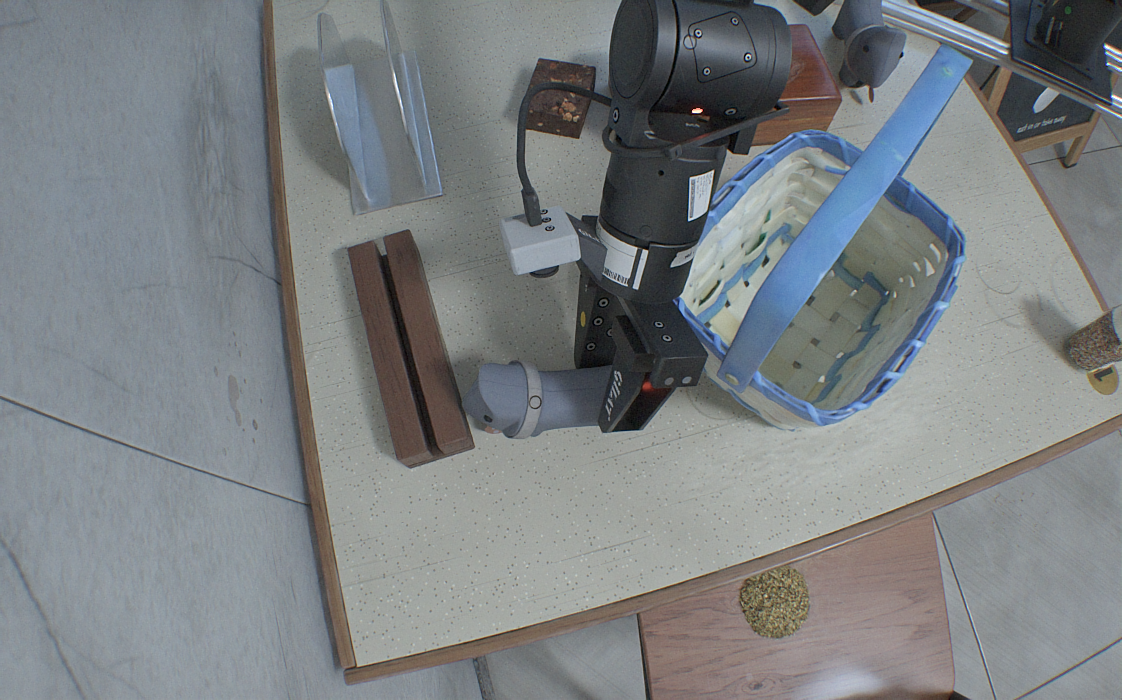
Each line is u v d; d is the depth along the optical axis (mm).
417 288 468
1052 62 561
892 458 451
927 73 288
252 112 576
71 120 268
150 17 375
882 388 348
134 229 315
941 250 398
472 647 415
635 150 292
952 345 481
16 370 202
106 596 219
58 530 204
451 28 613
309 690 377
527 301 504
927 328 357
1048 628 1054
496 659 1085
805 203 466
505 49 600
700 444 460
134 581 241
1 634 161
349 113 524
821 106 505
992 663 1040
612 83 301
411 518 447
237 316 436
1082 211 1384
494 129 564
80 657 193
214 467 345
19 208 220
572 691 1063
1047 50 562
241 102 547
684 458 457
